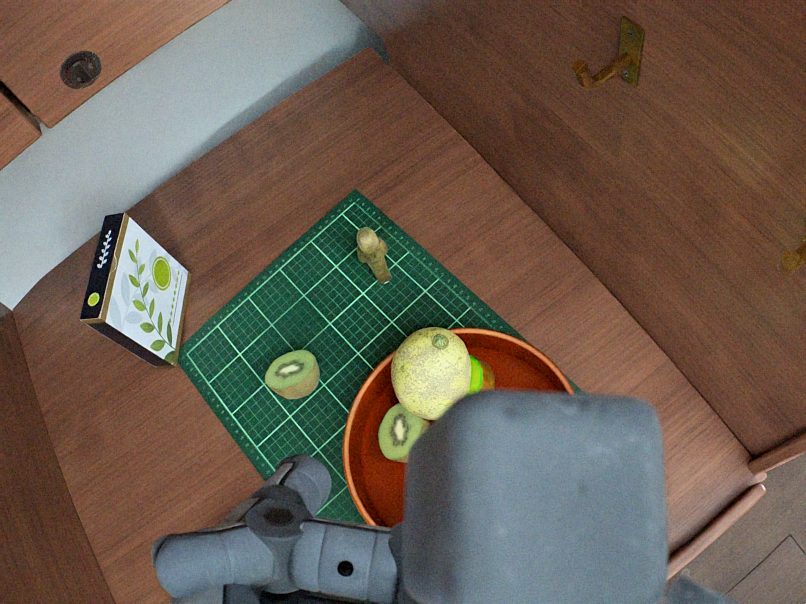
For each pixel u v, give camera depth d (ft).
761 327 1.369
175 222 2.644
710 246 1.380
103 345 2.460
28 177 2.384
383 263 2.194
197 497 2.118
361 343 2.235
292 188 2.589
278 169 2.647
